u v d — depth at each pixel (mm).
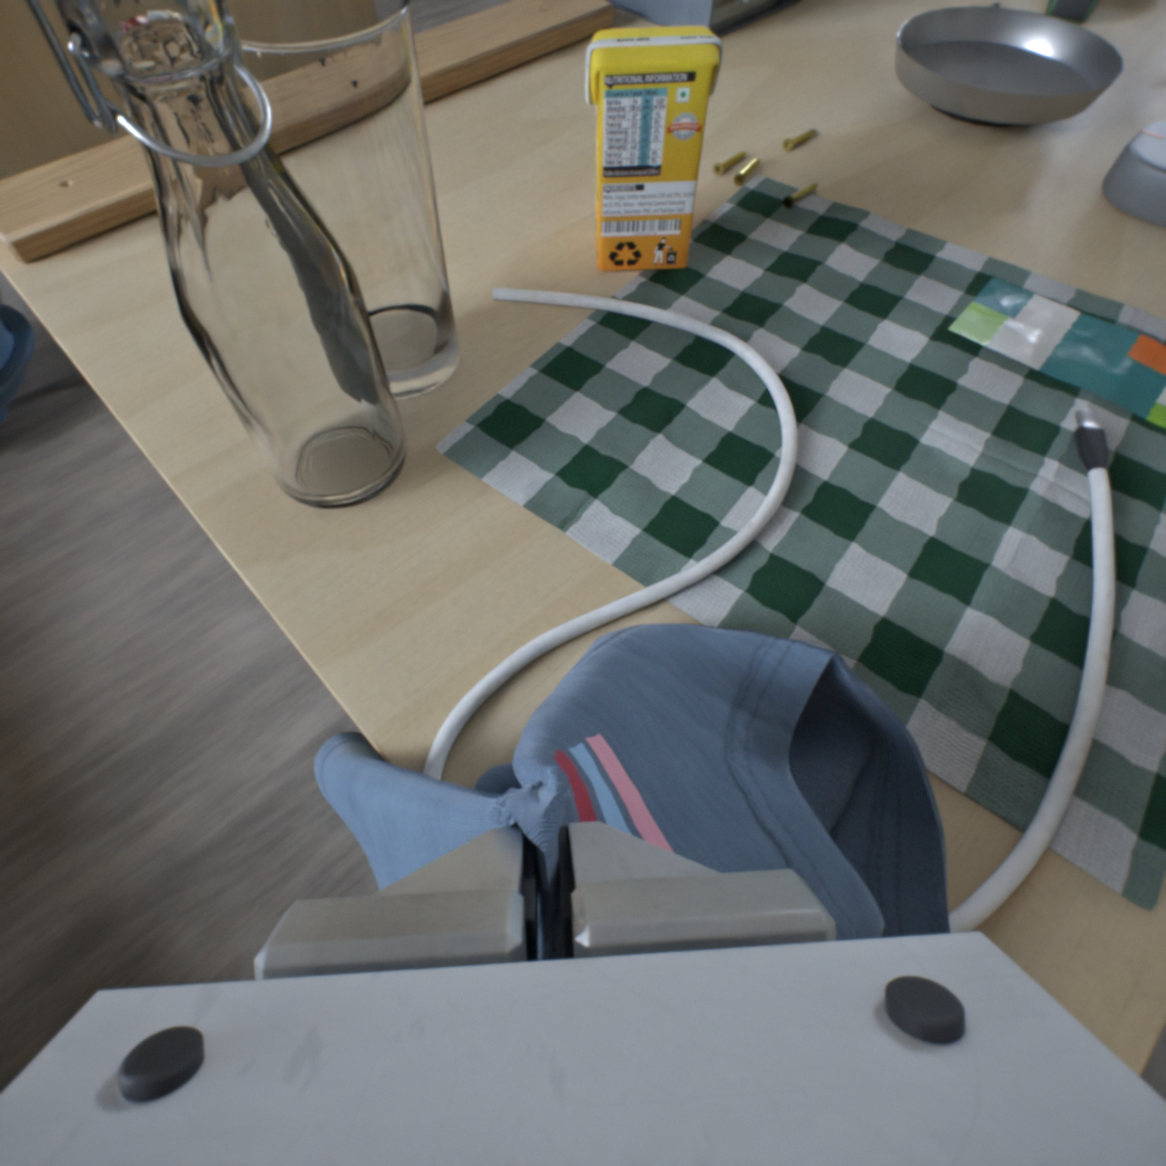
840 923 162
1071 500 287
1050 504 286
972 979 61
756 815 176
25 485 1393
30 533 1325
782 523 283
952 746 230
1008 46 513
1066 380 328
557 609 262
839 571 270
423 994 62
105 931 942
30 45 459
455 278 381
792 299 364
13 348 1394
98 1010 62
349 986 64
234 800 1039
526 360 342
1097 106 489
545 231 406
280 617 261
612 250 371
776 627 256
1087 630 254
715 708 208
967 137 465
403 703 241
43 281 383
